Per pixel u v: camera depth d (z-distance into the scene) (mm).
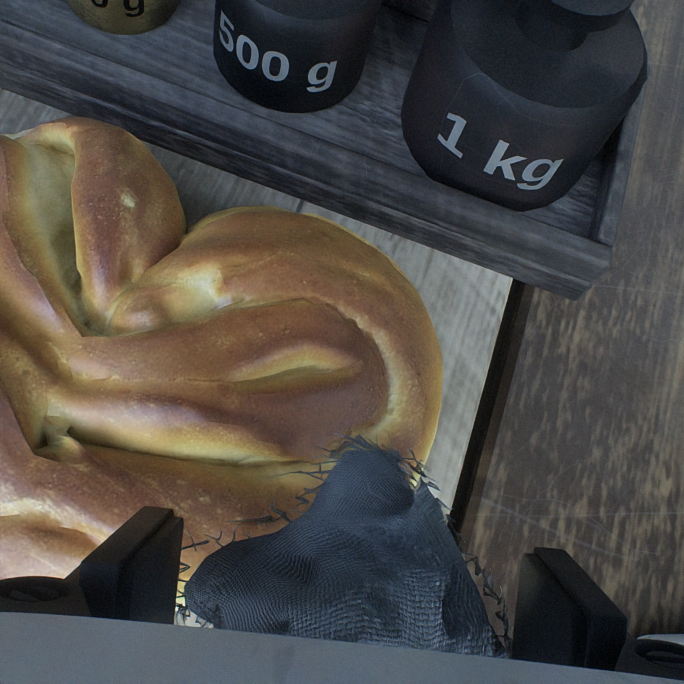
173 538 151
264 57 250
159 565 141
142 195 211
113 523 180
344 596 135
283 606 136
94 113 266
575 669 89
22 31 251
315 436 195
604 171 279
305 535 149
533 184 257
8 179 210
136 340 193
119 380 191
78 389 192
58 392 190
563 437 257
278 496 193
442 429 251
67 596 114
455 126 246
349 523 148
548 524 245
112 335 203
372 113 278
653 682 87
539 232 255
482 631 143
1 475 179
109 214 206
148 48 272
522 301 276
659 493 255
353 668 78
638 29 247
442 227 263
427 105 253
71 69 251
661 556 247
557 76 233
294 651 83
